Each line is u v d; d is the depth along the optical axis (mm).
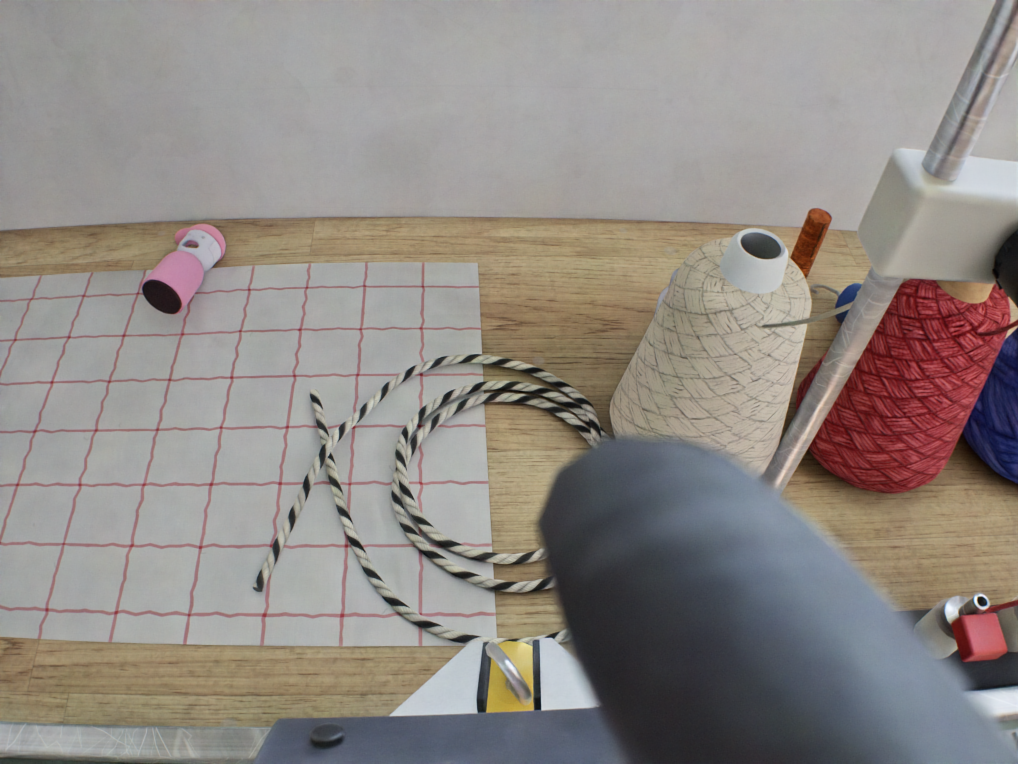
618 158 636
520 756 131
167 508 497
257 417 542
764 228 692
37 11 494
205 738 356
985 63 160
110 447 521
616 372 584
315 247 643
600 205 674
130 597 462
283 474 517
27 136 575
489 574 485
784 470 289
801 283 426
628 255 658
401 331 593
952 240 194
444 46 549
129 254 630
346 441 534
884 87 583
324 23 528
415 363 576
